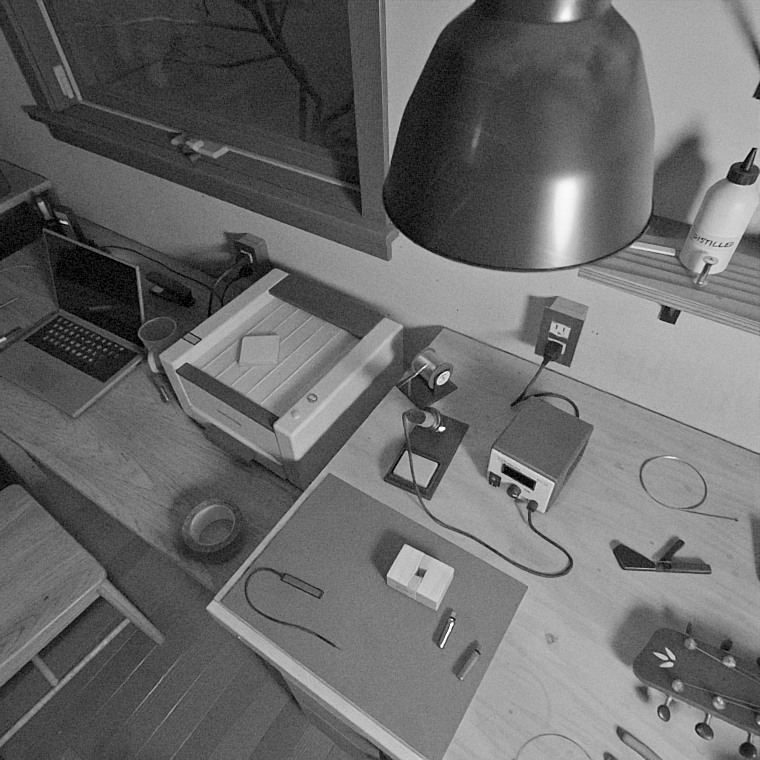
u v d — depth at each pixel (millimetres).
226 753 1465
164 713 1532
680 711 708
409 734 700
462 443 994
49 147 1687
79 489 1151
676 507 896
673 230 781
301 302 1220
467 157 295
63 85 1504
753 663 682
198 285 1581
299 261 1354
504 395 1063
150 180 1493
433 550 860
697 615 785
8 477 2064
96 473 1172
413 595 802
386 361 1167
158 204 1547
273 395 1082
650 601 800
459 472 954
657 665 709
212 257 1566
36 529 1409
